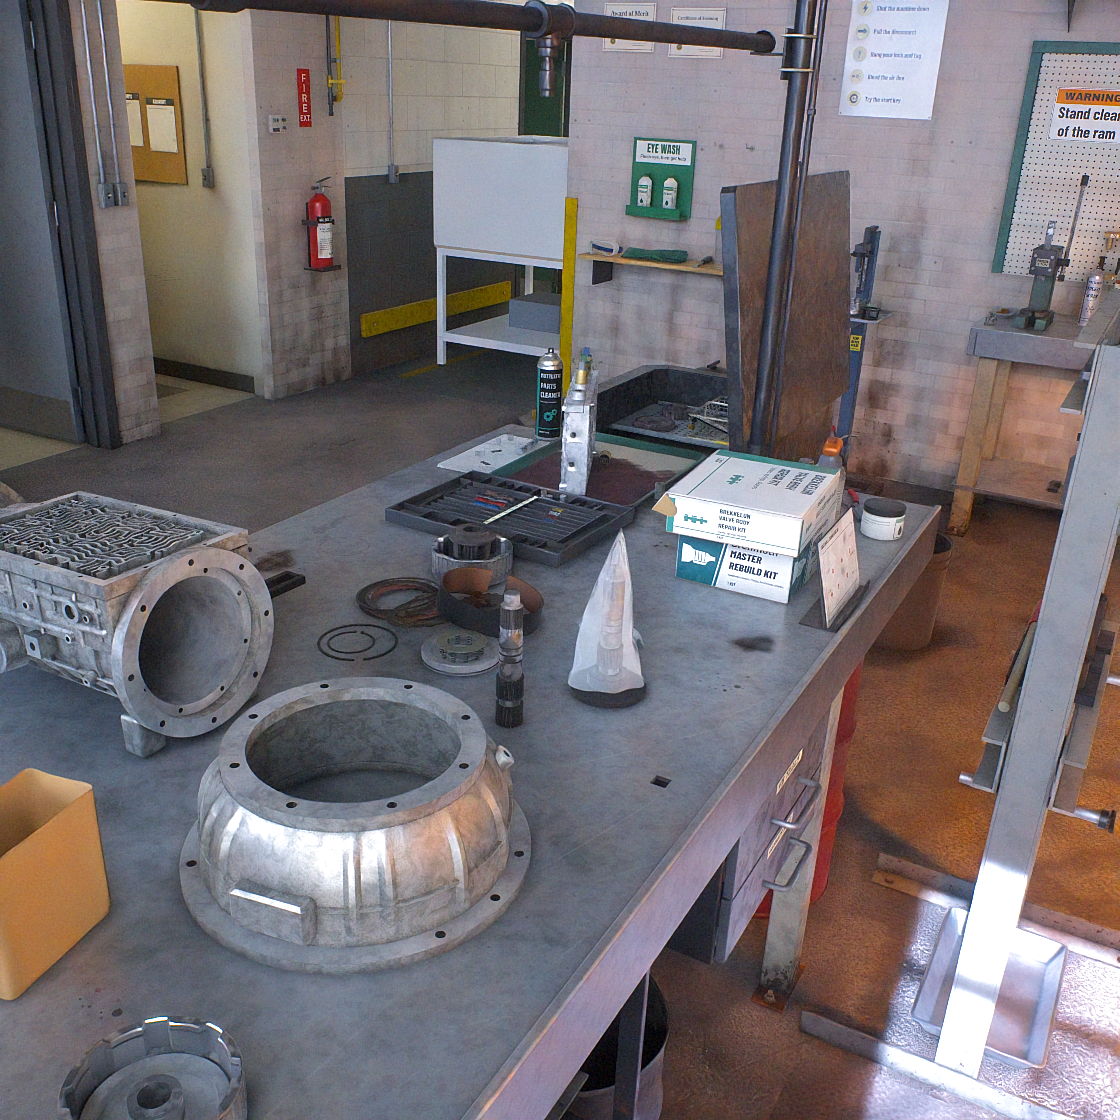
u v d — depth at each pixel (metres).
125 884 1.235
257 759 1.362
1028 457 5.218
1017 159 4.800
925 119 4.956
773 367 2.590
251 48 5.760
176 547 1.493
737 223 2.536
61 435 5.611
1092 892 2.702
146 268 6.727
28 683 1.628
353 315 6.945
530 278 8.144
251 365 6.567
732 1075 2.159
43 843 1.072
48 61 4.867
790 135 2.386
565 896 1.245
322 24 6.150
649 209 5.623
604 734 1.560
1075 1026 2.305
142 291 5.503
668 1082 2.138
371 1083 1.003
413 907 1.147
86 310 5.295
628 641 1.825
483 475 2.485
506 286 8.346
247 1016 1.069
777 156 5.325
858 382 5.280
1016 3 4.638
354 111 6.533
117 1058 0.976
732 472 2.049
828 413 3.459
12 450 5.486
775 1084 2.143
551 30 1.609
